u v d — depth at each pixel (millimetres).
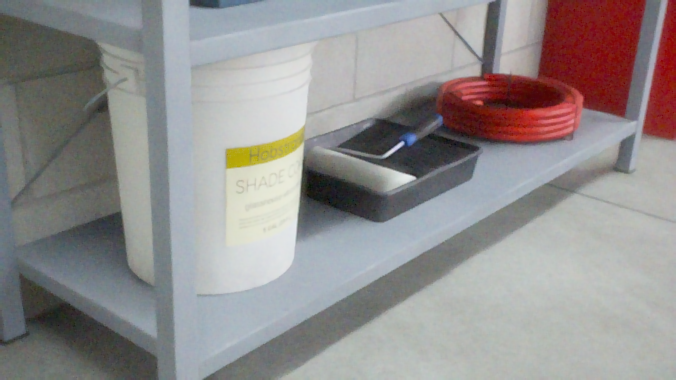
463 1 1322
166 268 999
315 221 1480
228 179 1156
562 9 2510
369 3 1170
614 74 2462
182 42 908
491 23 2284
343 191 1503
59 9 1059
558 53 2556
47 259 1313
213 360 1099
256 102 1127
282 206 1235
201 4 1107
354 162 1584
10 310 1333
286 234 1273
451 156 1671
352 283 1304
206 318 1174
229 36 961
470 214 1545
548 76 2598
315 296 1241
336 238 1421
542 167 1771
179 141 944
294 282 1277
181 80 922
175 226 976
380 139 1751
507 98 2136
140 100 1122
